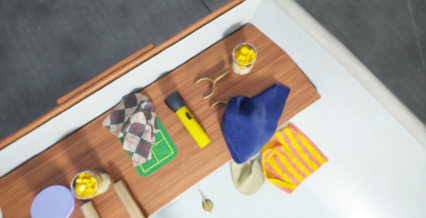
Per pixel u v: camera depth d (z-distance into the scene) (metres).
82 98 0.603
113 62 1.444
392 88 1.395
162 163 0.699
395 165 0.714
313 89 0.743
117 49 1.461
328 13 1.497
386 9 1.499
